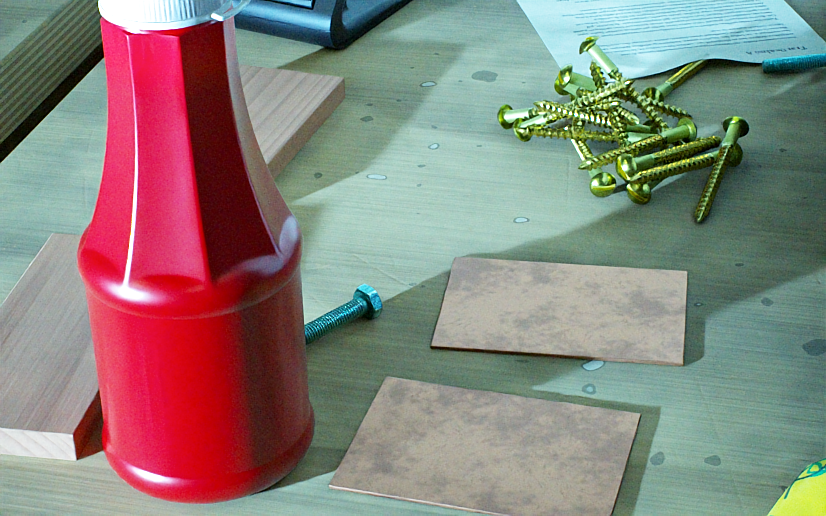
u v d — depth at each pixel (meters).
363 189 0.803
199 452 0.588
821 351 0.680
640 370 0.671
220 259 0.559
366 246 0.758
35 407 0.638
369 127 0.859
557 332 0.693
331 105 0.870
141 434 0.590
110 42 0.541
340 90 0.880
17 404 0.640
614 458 0.621
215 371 0.573
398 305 0.716
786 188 0.796
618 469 0.616
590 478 0.611
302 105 0.855
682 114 0.854
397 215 0.781
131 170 0.552
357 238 0.764
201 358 0.569
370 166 0.823
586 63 0.918
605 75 0.904
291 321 0.588
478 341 0.688
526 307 0.709
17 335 0.680
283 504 0.605
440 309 0.710
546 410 0.647
